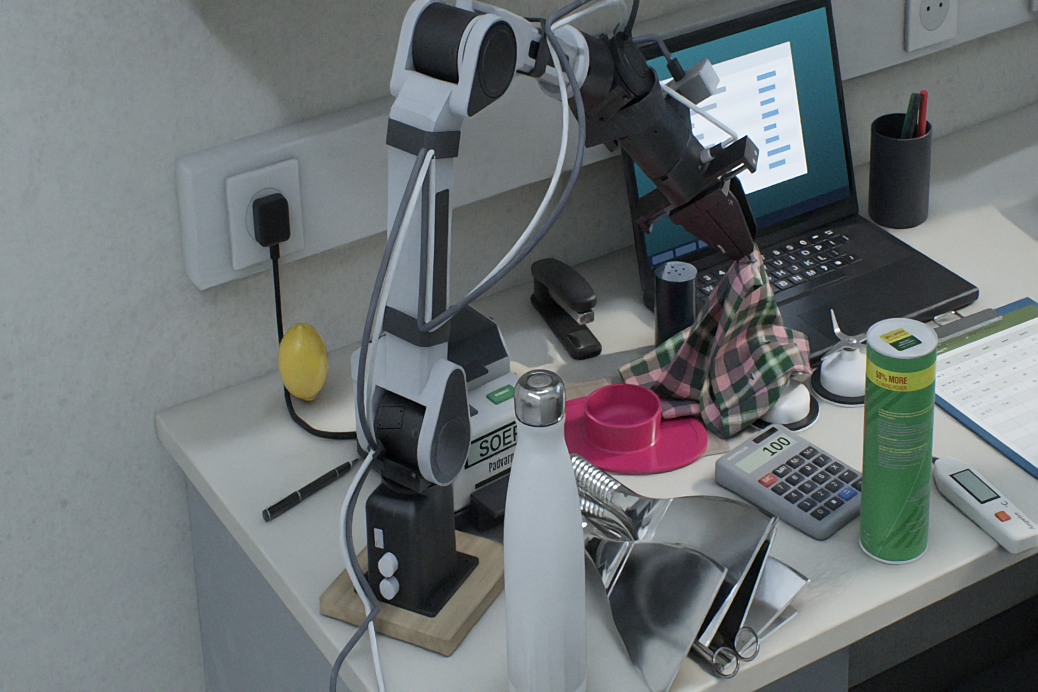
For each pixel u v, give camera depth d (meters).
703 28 2.396
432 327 1.799
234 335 2.257
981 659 3.109
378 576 1.879
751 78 2.429
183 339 2.224
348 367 2.288
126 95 2.106
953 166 2.660
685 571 1.809
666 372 2.147
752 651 1.832
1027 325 2.295
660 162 2.031
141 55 2.101
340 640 1.871
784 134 2.456
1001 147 2.702
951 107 2.744
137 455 2.236
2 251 2.083
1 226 2.075
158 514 2.272
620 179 2.480
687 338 2.141
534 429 1.665
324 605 1.898
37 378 2.145
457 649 1.852
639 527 1.871
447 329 1.837
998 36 2.753
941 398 2.173
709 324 2.150
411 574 1.858
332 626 1.889
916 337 1.888
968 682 3.100
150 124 2.129
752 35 2.427
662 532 1.857
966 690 3.085
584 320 2.270
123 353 2.190
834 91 2.489
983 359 2.236
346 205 2.224
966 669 3.097
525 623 1.718
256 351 2.278
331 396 2.237
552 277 2.316
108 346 2.178
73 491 2.207
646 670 1.802
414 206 1.741
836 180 2.497
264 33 2.169
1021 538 1.931
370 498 1.859
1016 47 2.777
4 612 2.205
